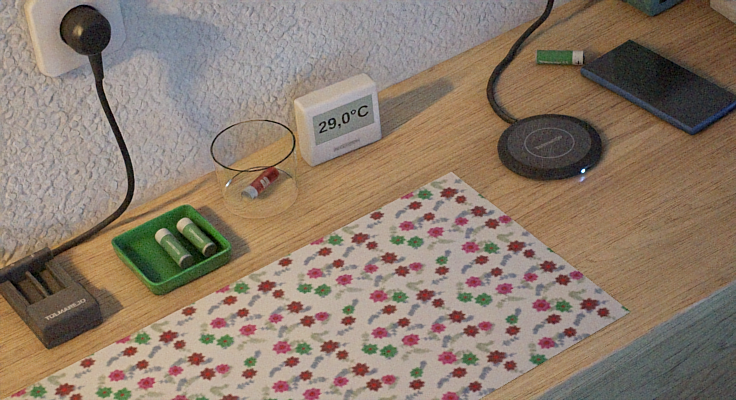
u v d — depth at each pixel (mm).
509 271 1605
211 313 1592
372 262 1629
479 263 1616
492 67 1854
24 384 1543
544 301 1571
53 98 1603
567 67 1843
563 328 1543
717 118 1750
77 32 1540
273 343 1556
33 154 1620
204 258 1650
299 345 1552
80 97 1620
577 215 1660
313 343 1552
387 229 1663
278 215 1694
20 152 1610
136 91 1654
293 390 1510
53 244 1684
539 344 1530
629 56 1834
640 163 1712
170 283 1612
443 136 1769
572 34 1889
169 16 1634
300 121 1721
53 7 1543
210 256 1648
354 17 1768
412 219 1672
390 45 1815
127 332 1584
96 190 1683
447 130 1776
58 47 1566
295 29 1730
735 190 1670
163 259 1653
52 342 1571
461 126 1779
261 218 1692
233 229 1683
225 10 1669
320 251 1646
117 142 1626
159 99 1674
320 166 1747
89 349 1570
